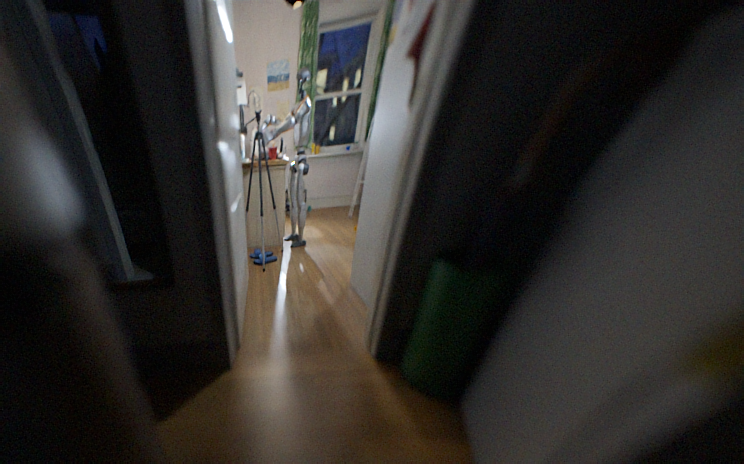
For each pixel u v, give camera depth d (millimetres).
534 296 678
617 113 788
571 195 870
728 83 485
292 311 1549
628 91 638
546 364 596
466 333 830
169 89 717
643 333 457
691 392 402
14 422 291
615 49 529
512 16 687
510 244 933
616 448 456
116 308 1035
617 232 535
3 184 250
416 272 974
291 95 3431
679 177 485
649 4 709
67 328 312
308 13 3010
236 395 1045
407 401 967
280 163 2255
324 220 3366
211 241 899
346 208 3867
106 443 384
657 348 439
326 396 1007
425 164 799
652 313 454
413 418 910
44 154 296
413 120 814
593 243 570
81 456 356
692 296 424
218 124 854
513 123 777
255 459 825
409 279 968
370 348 1183
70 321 313
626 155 575
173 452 868
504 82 736
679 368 416
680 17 511
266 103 3465
